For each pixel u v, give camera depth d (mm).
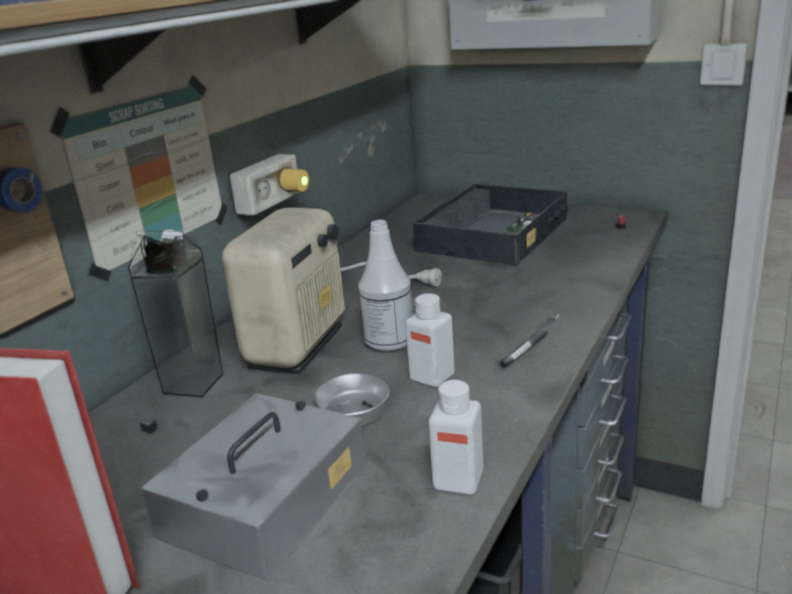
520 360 1211
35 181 982
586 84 1777
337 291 1312
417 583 799
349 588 800
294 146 1567
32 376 676
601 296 1404
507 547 1761
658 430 2066
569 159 1871
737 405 1941
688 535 1984
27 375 679
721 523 2014
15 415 681
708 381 1938
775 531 1972
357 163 1802
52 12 745
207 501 831
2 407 680
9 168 958
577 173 1876
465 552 834
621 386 1945
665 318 1923
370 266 1226
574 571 1777
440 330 1126
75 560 751
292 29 1509
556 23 1648
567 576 1775
